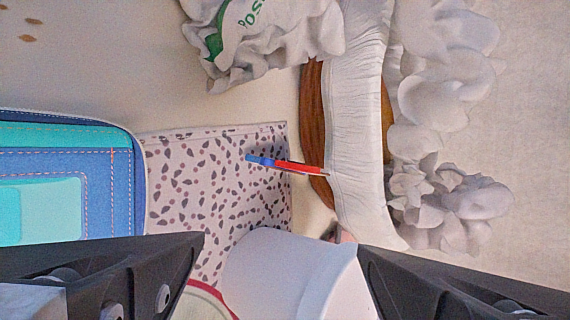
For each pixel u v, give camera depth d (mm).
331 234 334
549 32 298
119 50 155
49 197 133
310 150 272
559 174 309
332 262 167
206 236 207
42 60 131
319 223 326
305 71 270
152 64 169
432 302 52
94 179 146
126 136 159
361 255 94
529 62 313
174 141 182
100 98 150
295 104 276
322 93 224
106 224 152
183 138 186
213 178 208
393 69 350
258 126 238
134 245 63
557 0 291
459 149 373
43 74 131
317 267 167
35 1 127
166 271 62
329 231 345
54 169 133
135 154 162
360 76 202
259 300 183
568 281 317
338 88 214
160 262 58
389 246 257
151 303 56
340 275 158
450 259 402
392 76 354
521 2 310
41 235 132
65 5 136
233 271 211
